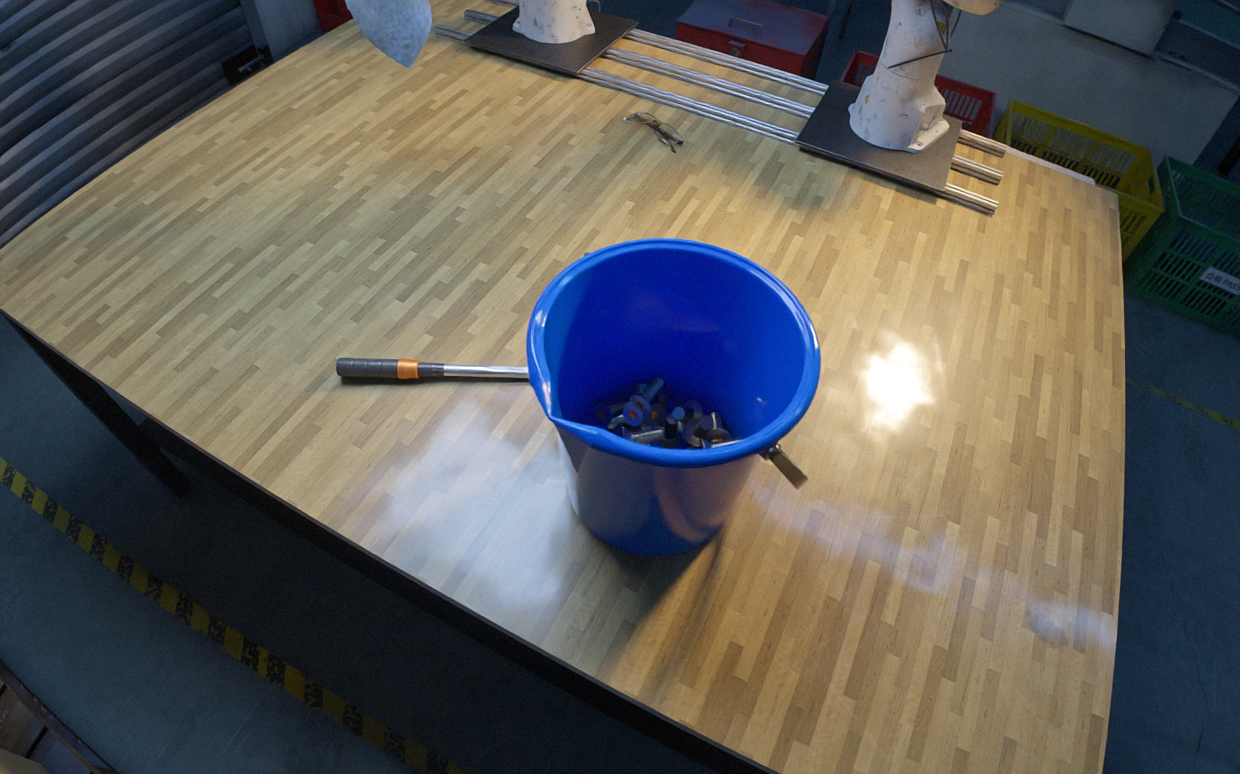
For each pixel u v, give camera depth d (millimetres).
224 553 1472
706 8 2459
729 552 752
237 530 1510
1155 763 1288
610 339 750
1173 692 1387
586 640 682
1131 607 1518
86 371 852
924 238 1122
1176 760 1290
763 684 665
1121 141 2236
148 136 2378
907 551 765
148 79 2284
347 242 1027
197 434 799
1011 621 717
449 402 854
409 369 852
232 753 1218
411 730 1281
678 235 1084
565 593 711
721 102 1352
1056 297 1056
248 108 1256
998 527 790
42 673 1255
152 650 1321
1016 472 841
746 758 628
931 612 720
